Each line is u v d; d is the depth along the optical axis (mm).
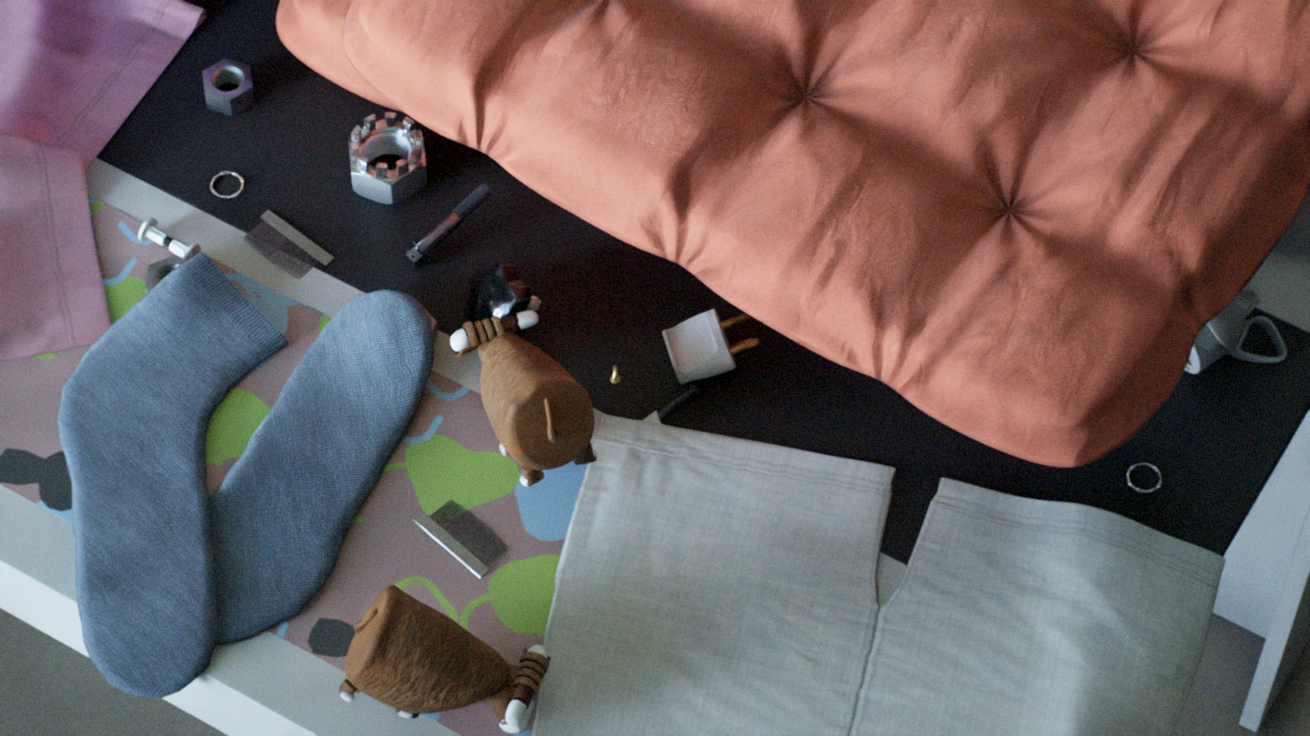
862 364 1909
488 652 1858
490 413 1957
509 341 1974
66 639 2035
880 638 1918
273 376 2019
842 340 1910
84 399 1999
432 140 2122
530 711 1879
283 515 1953
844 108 1974
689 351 2008
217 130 2126
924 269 1909
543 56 1988
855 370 1915
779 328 1925
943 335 1887
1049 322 1878
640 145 1945
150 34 2167
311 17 2102
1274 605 2743
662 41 1978
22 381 2016
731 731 1883
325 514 1955
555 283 2060
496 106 1980
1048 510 1960
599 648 1912
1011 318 1882
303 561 1937
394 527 1959
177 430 1987
